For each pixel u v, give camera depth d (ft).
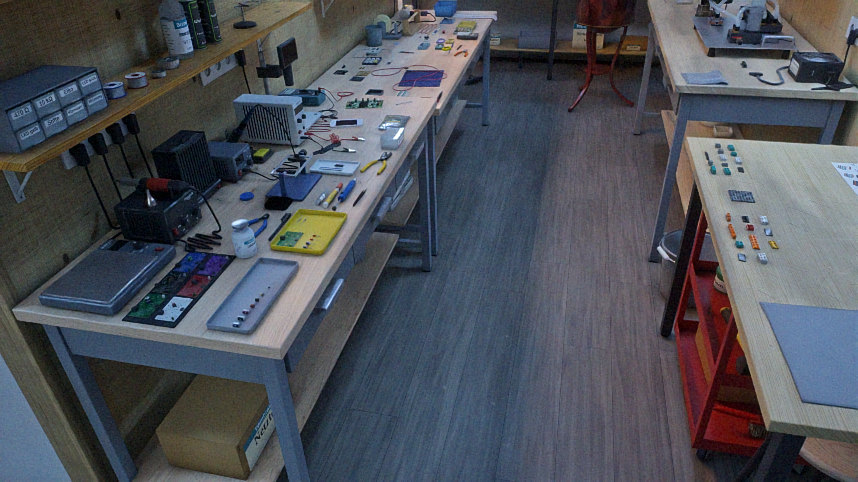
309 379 7.082
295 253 5.262
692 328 7.948
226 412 6.018
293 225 5.640
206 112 7.063
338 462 6.802
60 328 4.921
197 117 6.902
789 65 8.406
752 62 8.878
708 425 6.657
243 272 5.047
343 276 5.737
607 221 10.933
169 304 4.679
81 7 5.147
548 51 18.086
